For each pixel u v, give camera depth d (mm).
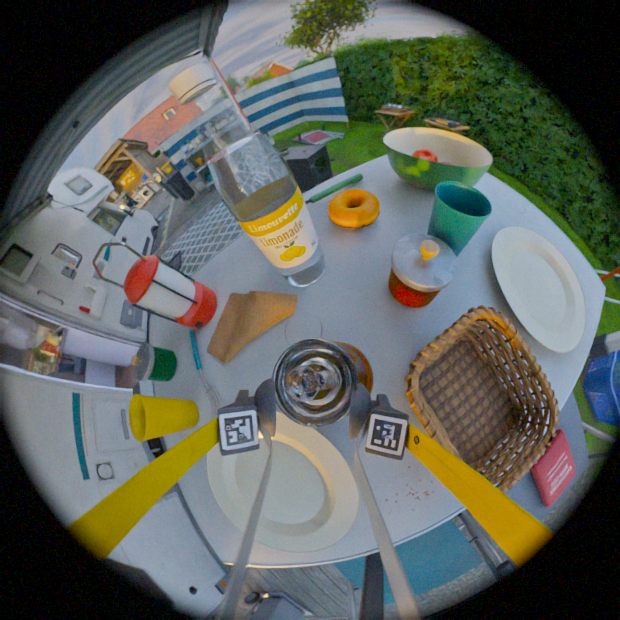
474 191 148
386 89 1277
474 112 760
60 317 641
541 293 159
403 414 68
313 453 186
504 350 140
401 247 187
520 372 121
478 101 618
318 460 181
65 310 683
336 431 203
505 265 187
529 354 108
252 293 263
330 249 307
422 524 115
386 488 155
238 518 163
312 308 276
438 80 713
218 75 701
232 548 146
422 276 168
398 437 65
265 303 256
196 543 548
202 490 207
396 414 70
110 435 678
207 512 187
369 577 102
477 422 147
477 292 206
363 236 298
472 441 140
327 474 172
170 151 1924
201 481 215
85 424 537
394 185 328
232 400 258
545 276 161
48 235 537
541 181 662
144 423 195
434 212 178
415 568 161
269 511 171
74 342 851
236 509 171
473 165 232
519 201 219
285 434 204
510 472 78
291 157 1122
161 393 312
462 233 163
